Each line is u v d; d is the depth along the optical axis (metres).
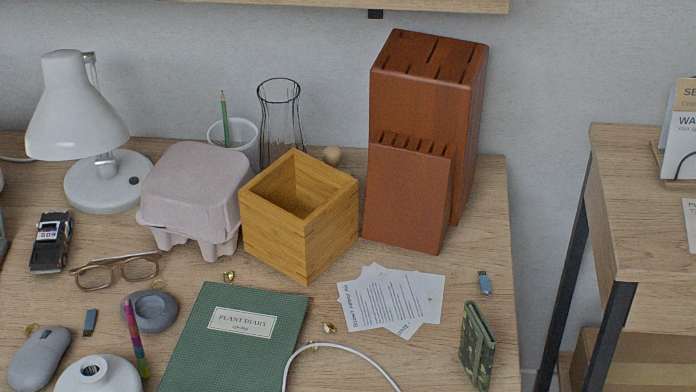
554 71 1.448
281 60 1.479
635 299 1.290
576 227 1.610
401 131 1.327
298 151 1.362
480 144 1.562
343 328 1.268
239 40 1.460
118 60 1.508
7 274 1.348
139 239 1.401
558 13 1.376
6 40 1.500
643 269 1.240
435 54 1.295
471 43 1.316
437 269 1.351
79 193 1.453
